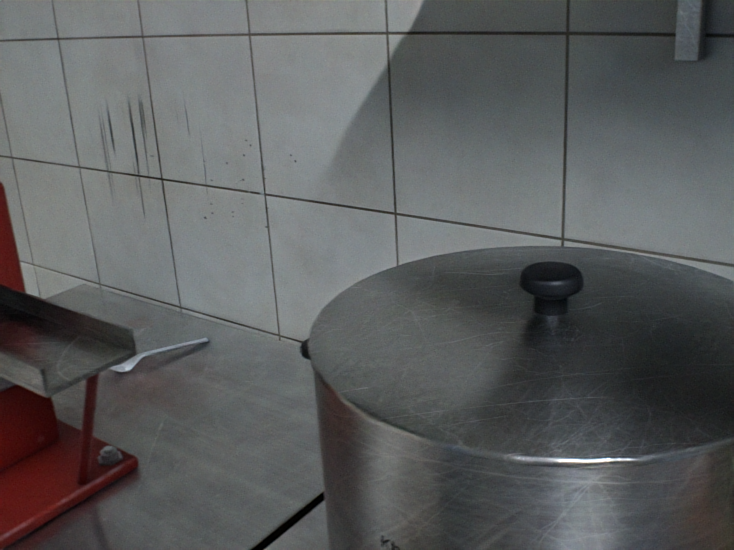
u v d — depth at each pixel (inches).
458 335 18.47
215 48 38.74
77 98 46.70
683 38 25.17
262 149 38.99
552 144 29.96
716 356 16.95
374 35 33.11
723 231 27.18
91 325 24.59
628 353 17.15
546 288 18.57
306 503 28.79
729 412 15.11
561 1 28.02
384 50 33.06
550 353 17.34
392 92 33.48
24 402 30.81
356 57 34.00
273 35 36.32
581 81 28.52
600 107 28.41
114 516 28.43
